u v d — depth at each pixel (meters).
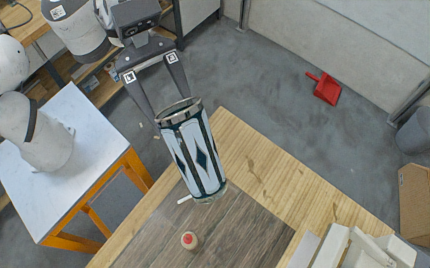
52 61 1.441
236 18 2.300
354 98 1.910
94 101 1.661
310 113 1.828
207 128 0.328
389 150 1.684
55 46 1.090
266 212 0.617
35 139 0.563
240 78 1.976
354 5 1.471
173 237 0.585
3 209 1.299
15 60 0.409
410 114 1.705
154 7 0.309
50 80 1.371
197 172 0.327
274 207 0.626
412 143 1.550
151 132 1.731
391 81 1.652
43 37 1.012
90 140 0.716
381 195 1.519
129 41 0.370
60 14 0.347
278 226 0.600
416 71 1.468
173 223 0.601
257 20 2.151
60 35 0.389
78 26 0.379
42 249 1.324
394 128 1.778
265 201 0.633
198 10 1.951
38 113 0.566
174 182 0.655
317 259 0.436
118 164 0.718
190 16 1.908
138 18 0.301
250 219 0.609
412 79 1.524
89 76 1.428
